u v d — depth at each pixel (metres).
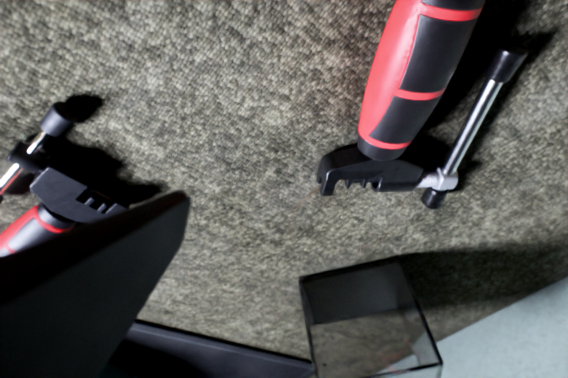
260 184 0.219
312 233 0.254
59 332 0.052
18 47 0.154
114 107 0.177
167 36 0.158
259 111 0.187
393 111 0.163
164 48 0.161
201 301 0.296
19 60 0.158
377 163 0.196
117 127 0.184
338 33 0.165
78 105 0.174
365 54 0.173
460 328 0.382
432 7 0.132
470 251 0.290
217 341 0.338
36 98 0.170
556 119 0.211
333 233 0.257
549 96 0.200
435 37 0.138
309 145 0.204
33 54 0.157
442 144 0.214
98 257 0.053
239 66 0.170
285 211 0.237
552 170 0.239
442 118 0.202
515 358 0.343
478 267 0.307
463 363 0.376
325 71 0.176
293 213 0.239
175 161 0.202
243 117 0.188
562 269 0.324
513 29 0.172
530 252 0.300
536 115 0.207
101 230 0.055
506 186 0.244
